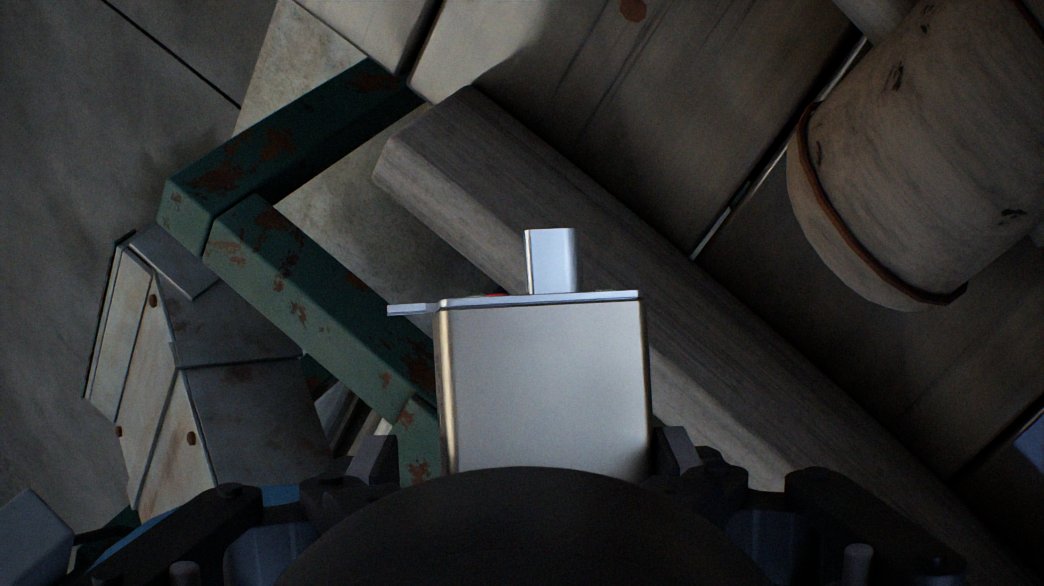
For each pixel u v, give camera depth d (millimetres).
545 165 535
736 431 483
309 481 224
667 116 503
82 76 1972
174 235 726
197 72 1806
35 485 2998
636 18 484
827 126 388
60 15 1919
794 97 460
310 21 1104
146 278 874
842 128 380
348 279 702
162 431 887
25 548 979
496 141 534
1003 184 338
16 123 2169
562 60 519
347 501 193
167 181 702
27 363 2655
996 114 324
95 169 2092
